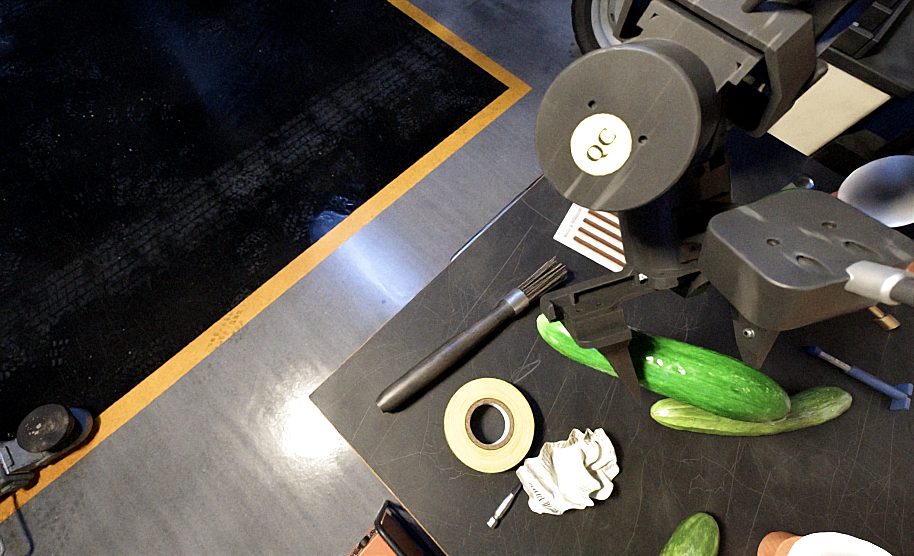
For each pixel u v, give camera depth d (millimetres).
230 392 1245
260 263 1416
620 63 137
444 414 391
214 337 1309
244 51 1809
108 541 1086
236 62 1782
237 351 1294
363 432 382
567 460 371
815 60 154
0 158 1538
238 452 1181
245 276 1395
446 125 1689
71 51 1763
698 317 440
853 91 772
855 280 129
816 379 419
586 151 158
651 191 149
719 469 381
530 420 374
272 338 1315
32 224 1438
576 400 401
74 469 1148
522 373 409
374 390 397
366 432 382
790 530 365
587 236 473
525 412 376
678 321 438
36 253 1396
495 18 1961
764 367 421
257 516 1120
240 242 1444
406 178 1578
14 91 1665
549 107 160
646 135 142
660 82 132
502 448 363
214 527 1106
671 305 445
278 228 1472
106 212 1469
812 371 422
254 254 1428
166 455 1170
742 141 540
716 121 156
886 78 717
